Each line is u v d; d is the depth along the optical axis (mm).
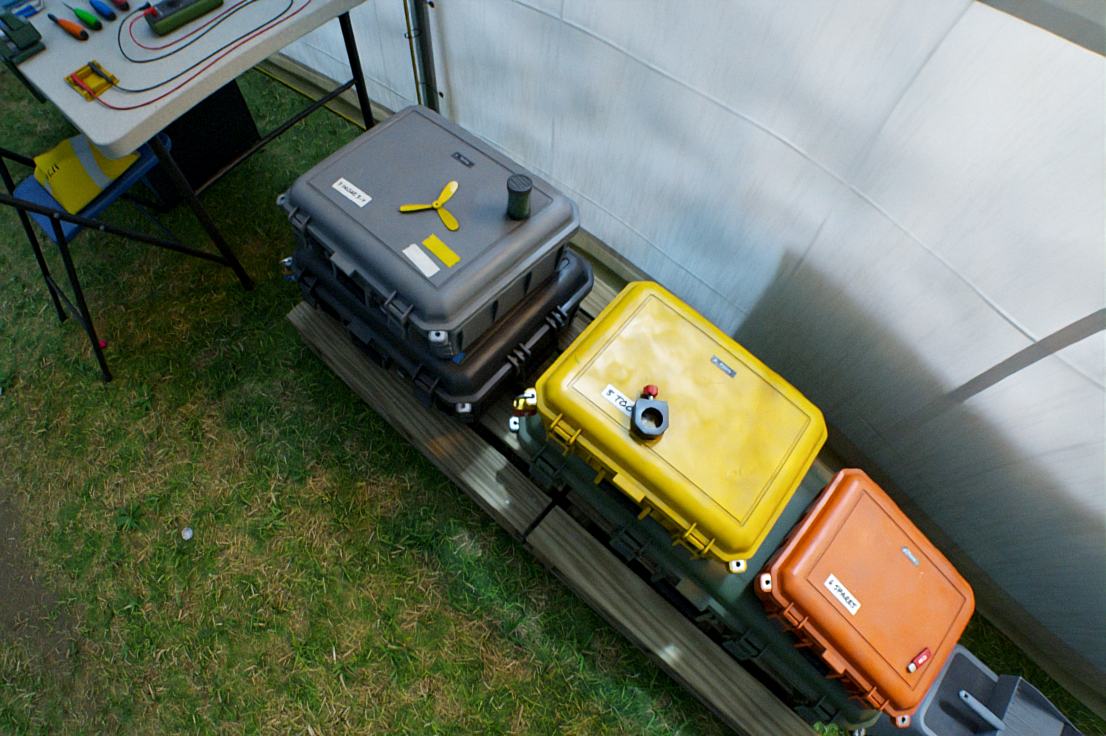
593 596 1109
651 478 822
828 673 815
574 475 1025
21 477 1344
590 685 1184
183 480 1340
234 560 1274
